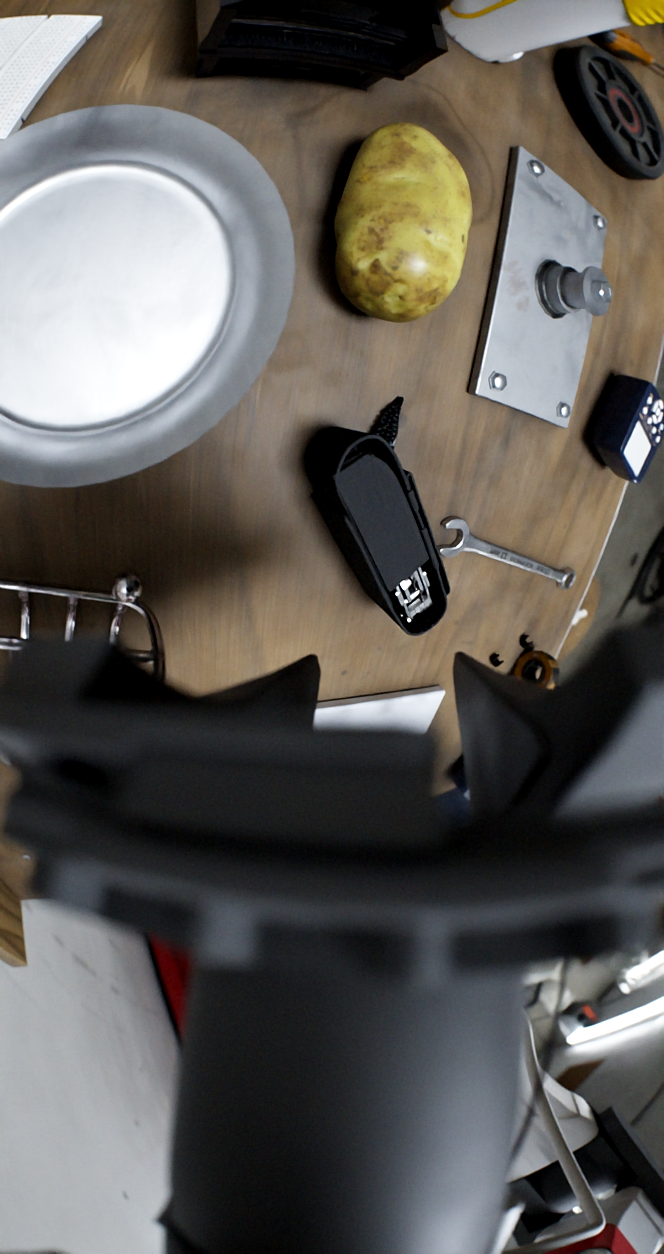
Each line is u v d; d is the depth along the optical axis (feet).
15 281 0.290
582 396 0.825
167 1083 1.657
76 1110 0.557
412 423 0.695
